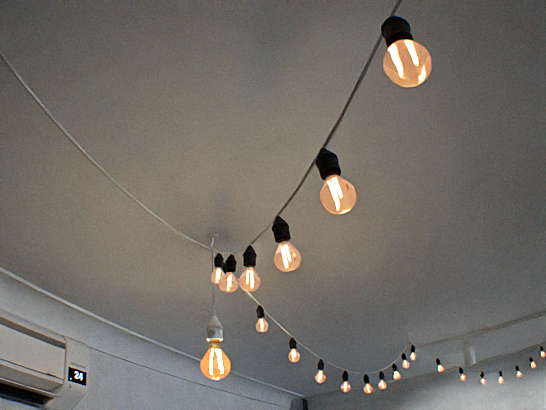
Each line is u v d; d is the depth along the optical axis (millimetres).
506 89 834
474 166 1058
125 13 640
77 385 1395
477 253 1498
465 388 3332
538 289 1942
